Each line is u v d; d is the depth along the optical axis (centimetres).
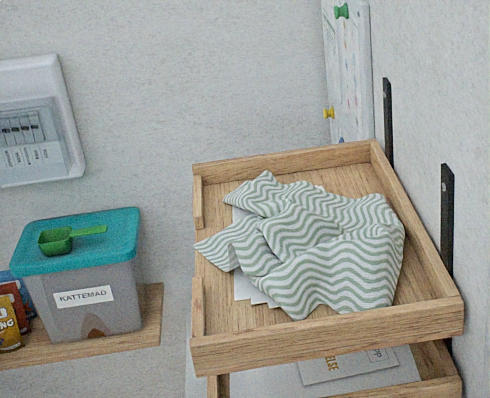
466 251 64.3
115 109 136.4
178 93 136.6
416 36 71.1
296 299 69.4
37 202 143.3
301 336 64.4
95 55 131.2
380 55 89.6
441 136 67.2
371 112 98.8
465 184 61.8
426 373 75.2
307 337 64.5
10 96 126.7
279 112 141.1
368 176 94.0
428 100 70.0
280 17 132.3
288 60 136.4
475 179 58.8
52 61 125.7
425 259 73.2
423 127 73.4
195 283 73.3
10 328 137.9
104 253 130.2
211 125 140.5
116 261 130.5
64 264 129.3
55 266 129.3
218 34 132.3
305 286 70.2
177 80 135.4
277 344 64.4
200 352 63.7
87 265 130.1
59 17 127.2
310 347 65.1
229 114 139.9
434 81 66.9
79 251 132.3
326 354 65.7
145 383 168.6
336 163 96.9
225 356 64.3
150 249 151.8
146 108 137.1
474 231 61.1
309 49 135.9
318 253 70.3
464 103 58.9
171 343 164.1
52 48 129.6
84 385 166.5
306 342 64.8
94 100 135.1
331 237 78.9
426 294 71.3
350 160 97.0
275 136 143.4
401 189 84.2
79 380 165.6
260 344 64.2
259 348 64.4
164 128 139.5
